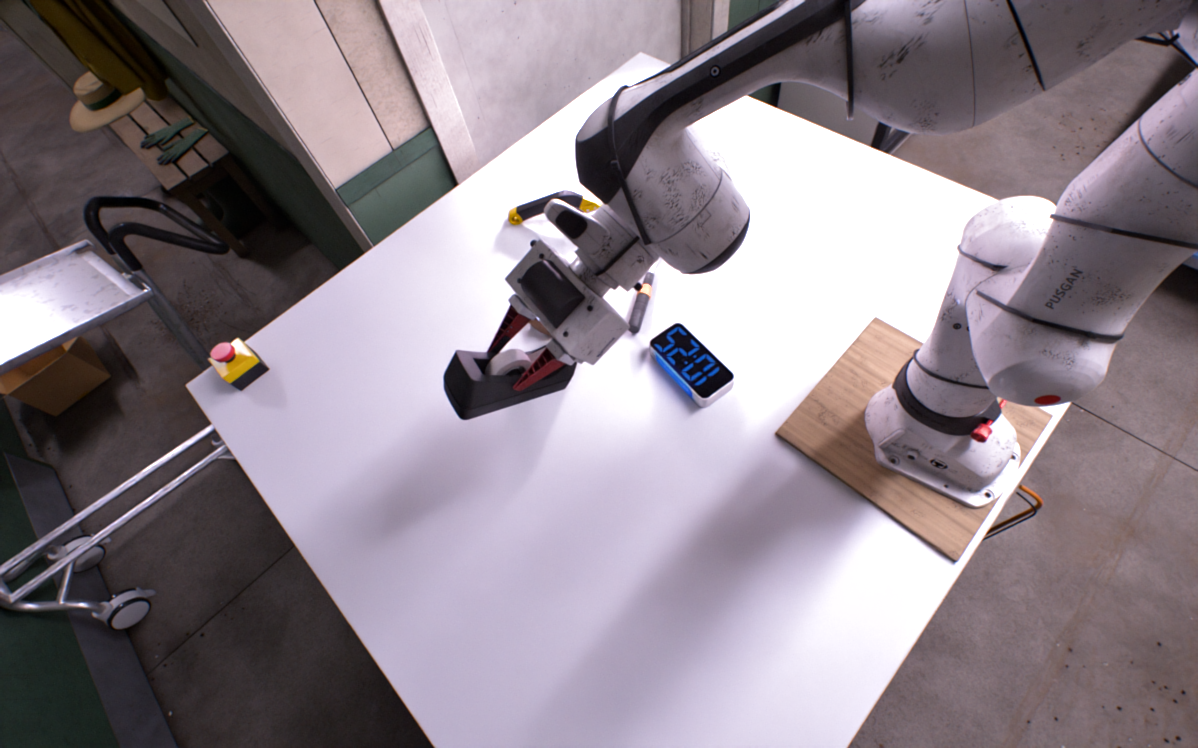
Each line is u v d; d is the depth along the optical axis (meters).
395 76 1.135
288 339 1.144
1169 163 0.411
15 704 1.302
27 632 1.478
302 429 1.028
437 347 1.088
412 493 0.937
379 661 0.809
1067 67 0.327
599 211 0.585
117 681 1.592
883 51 0.346
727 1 1.742
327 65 1.032
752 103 1.351
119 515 2.009
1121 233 0.445
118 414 2.245
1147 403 1.769
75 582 1.759
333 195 1.222
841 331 0.997
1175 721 1.364
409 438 0.991
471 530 0.892
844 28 0.348
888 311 1.006
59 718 1.364
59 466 2.150
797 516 0.842
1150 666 1.425
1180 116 0.401
